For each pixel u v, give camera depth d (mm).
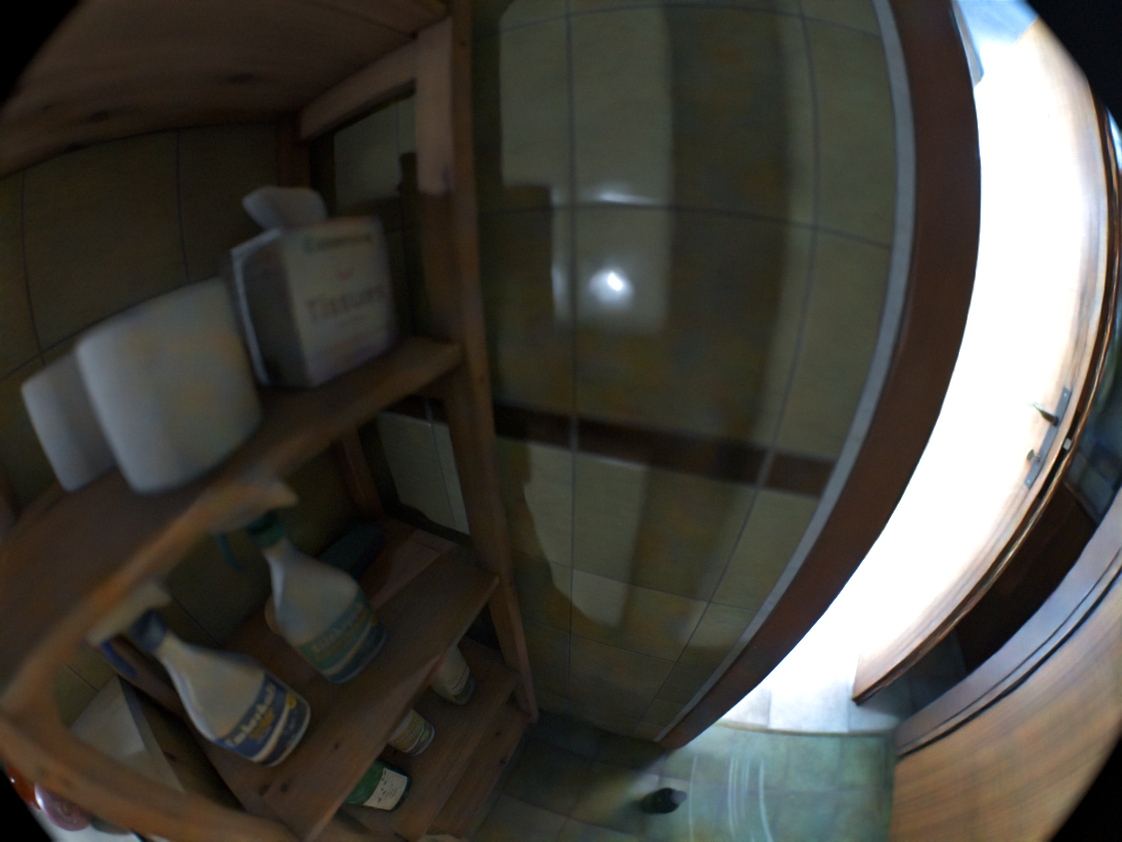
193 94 113
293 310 203
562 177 260
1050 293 220
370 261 263
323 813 173
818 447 281
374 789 320
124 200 135
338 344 250
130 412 100
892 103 112
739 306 259
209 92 125
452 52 179
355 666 321
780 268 230
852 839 323
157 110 97
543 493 445
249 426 174
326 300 229
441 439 472
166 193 180
